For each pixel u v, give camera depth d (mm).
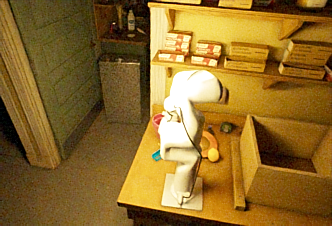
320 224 1032
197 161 945
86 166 2365
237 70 1192
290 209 1081
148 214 1113
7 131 2743
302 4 1007
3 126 2813
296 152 1355
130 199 1091
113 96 2750
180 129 863
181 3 1022
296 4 1055
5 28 1522
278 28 1228
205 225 1081
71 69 2289
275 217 1049
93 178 2247
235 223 1017
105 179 2245
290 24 1075
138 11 4268
